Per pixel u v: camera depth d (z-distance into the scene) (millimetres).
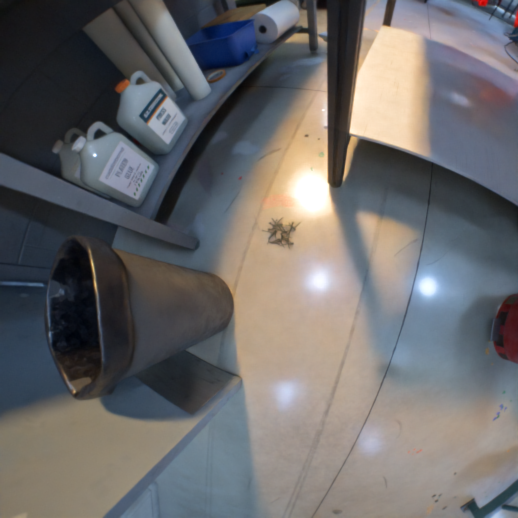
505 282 608
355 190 657
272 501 447
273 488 465
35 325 175
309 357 572
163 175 457
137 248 624
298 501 451
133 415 198
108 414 163
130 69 287
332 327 587
